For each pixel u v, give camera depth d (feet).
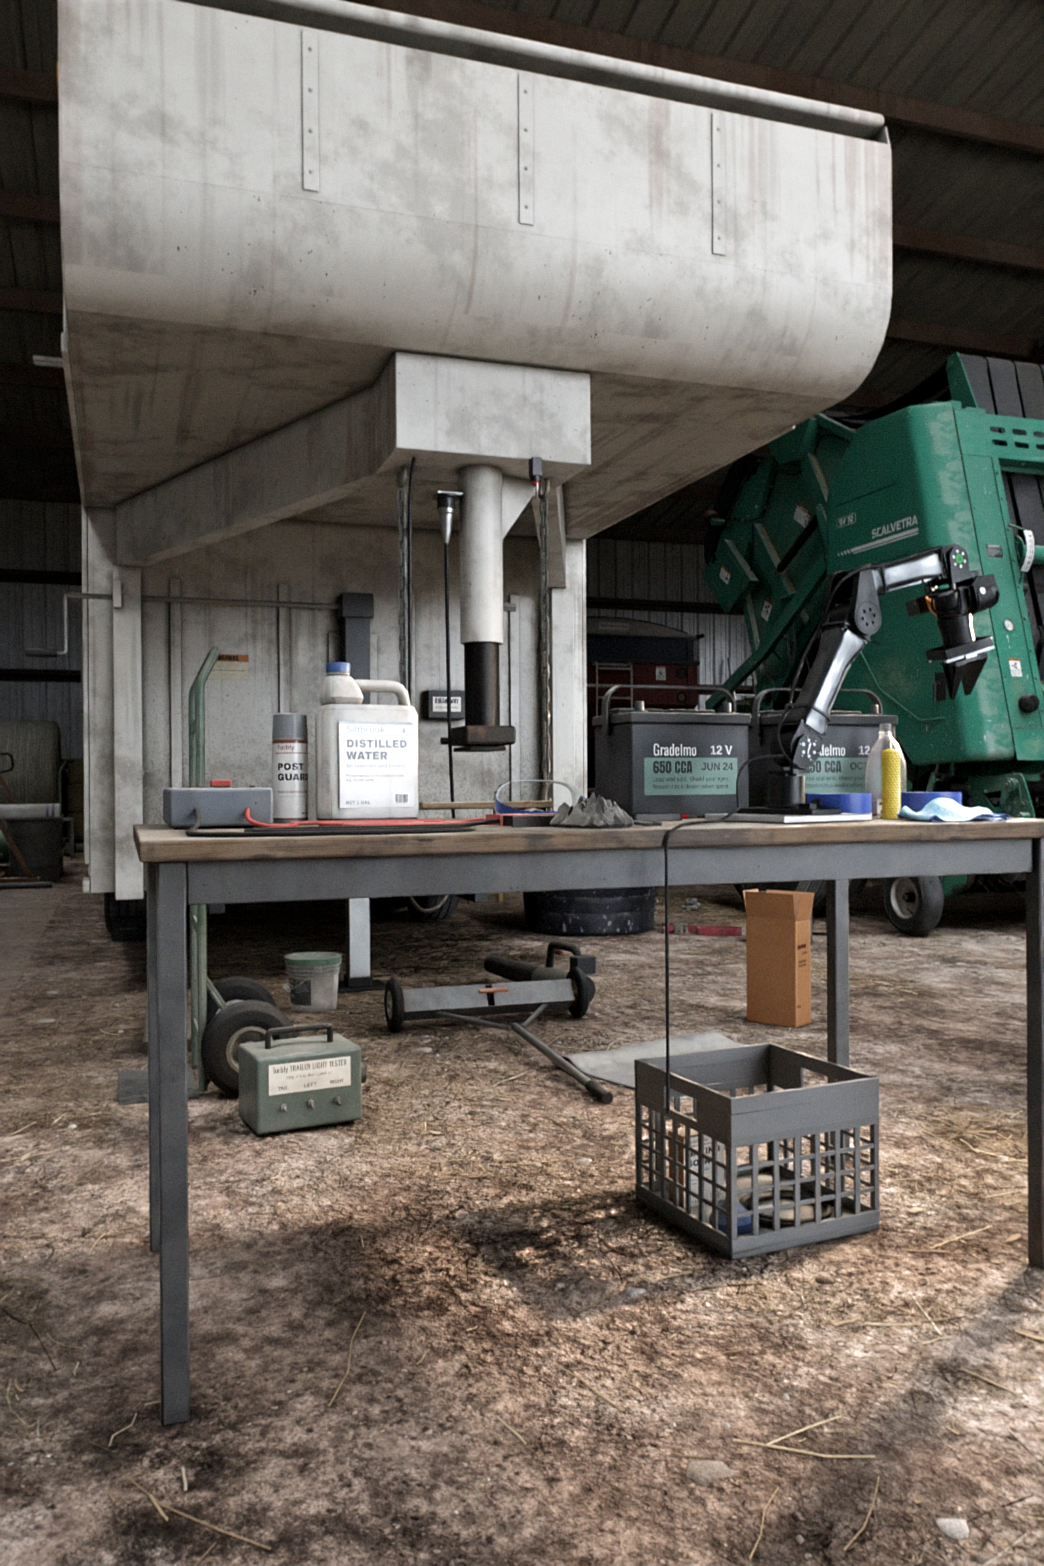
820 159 9.891
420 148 8.763
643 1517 4.339
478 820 6.397
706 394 10.640
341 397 10.650
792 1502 4.423
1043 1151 6.490
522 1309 6.061
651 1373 5.396
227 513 12.397
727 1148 6.697
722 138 9.573
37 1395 5.240
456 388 9.671
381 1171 8.237
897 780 6.776
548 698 10.595
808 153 9.853
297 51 8.466
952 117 34.735
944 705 20.649
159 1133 4.974
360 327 9.121
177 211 8.227
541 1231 7.114
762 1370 5.416
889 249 10.116
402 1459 4.723
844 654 6.734
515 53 9.128
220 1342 5.726
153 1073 6.837
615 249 9.281
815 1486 4.522
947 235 40.623
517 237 9.018
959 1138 8.898
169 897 4.980
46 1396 5.231
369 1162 8.435
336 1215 7.402
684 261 9.481
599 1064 11.116
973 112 34.982
